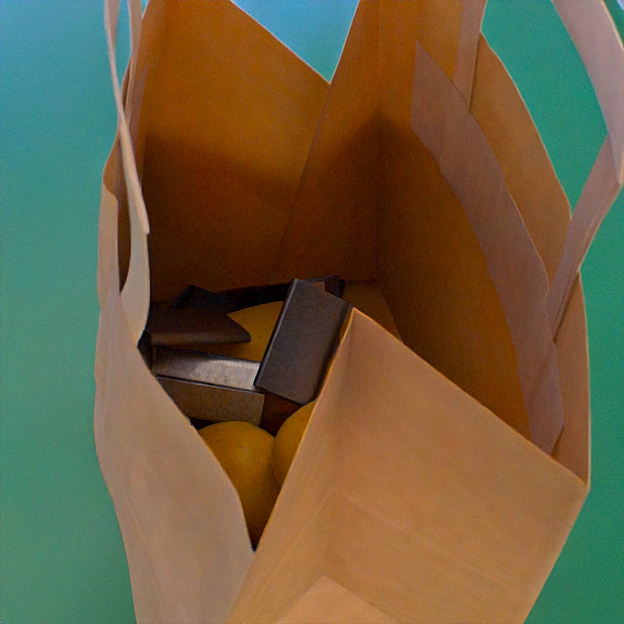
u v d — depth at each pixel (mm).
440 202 381
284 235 391
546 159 252
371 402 253
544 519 220
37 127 589
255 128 336
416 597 326
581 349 221
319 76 288
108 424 256
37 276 512
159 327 373
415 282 455
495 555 258
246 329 416
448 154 351
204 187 393
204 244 431
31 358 477
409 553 300
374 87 392
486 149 308
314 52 671
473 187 332
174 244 443
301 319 401
